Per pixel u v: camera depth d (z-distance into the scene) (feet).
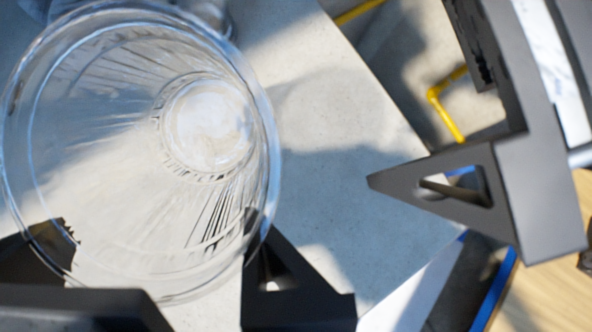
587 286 1.688
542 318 1.623
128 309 0.240
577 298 1.667
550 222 0.247
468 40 0.390
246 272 0.355
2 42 0.988
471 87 3.418
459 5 0.360
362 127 1.078
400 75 4.366
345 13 3.134
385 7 3.842
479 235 4.698
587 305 1.668
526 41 0.247
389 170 0.365
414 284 3.650
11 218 0.905
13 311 0.240
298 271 0.352
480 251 4.660
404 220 1.044
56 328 0.235
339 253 1.005
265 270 0.419
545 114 0.245
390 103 1.103
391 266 1.016
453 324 4.440
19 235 0.371
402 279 1.013
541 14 0.247
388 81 4.674
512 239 0.280
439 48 3.501
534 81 0.247
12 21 1.004
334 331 0.326
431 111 4.234
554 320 1.629
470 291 4.546
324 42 1.113
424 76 3.974
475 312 4.502
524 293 1.634
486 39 0.293
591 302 1.675
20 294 0.247
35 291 0.249
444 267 3.720
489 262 4.649
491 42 0.278
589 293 1.682
